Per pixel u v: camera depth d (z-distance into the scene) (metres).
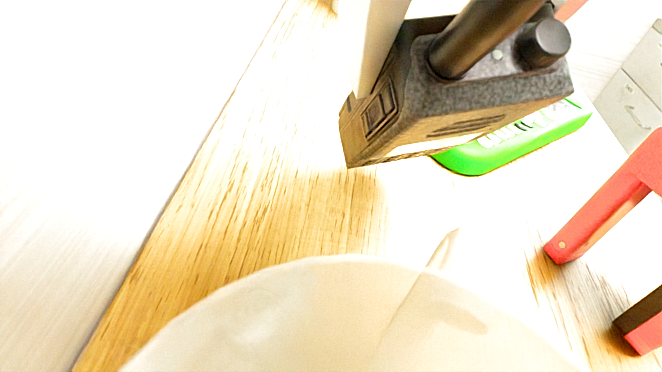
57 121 0.117
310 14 0.452
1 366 0.117
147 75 0.167
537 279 0.236
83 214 0.142
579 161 0.342
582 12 1.463
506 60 0.120
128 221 0.181
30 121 0.106
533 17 0.126
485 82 0.119
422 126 0.128
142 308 0.176
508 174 0.307
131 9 0.143
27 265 0.118
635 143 1.413
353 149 0.192
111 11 0.131
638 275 0.256
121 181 0.165
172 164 0.221
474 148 0.284
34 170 0.112
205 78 0.244
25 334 0.125
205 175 0.241
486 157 0.284
